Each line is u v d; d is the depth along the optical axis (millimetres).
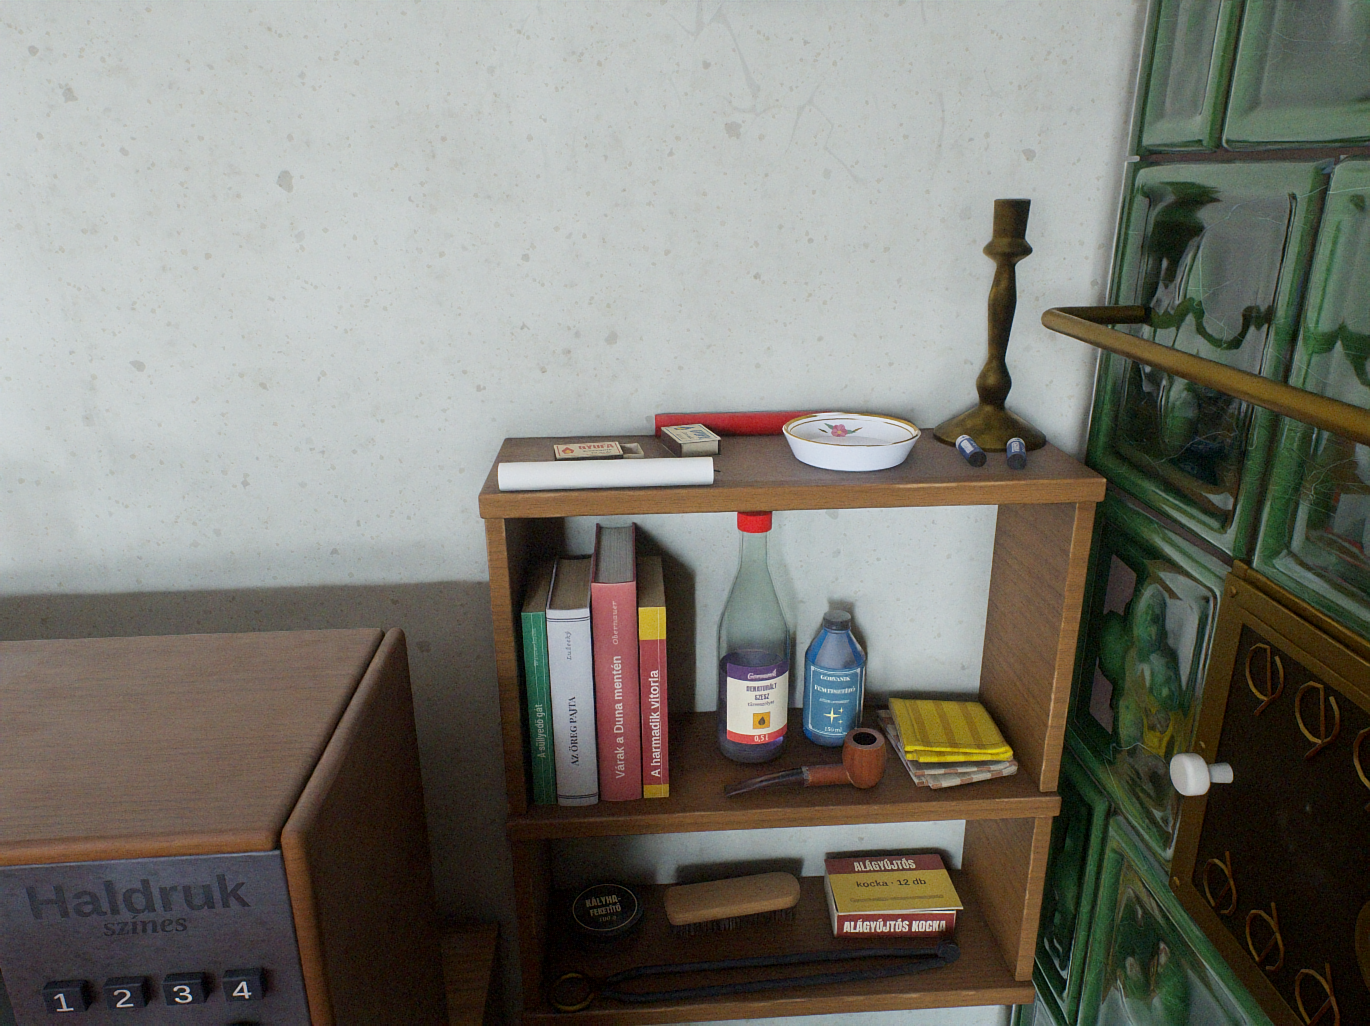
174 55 755
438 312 832
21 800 519
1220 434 641
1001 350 822
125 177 781
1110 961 809
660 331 849
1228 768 615
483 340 842
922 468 772
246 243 803
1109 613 797
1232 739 613
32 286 804
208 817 503
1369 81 506
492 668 948
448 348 842
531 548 909
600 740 821
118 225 793
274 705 608
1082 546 771
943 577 947
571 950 957
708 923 973
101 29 746
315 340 833
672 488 727
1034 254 848
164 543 884
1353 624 518
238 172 785
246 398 846
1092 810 825
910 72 793
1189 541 680
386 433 864
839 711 896
